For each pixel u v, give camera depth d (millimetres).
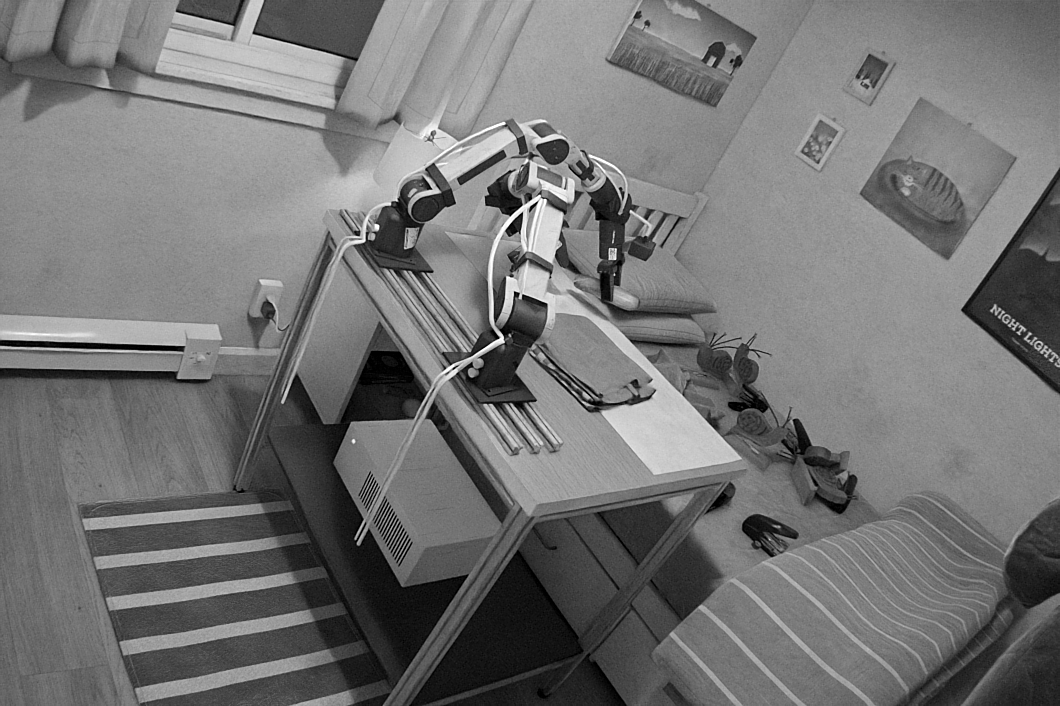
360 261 1558
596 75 2457
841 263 2675
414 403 2456
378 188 2300
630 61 2465
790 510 2204
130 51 1583
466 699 1833
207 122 1872
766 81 2908
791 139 2828
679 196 2986
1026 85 2177
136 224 1936
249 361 2432
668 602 1947
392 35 1875
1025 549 788
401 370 2604
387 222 1514
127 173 1833
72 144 1703
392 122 2136
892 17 2516
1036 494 2138
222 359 2366
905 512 2232
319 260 1705
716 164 3076
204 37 1823
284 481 2162
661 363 2443
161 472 1962
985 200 2271
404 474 1850
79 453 1867
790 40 2827
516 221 1693
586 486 1266
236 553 1867
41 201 1742
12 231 1742
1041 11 2124
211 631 1650
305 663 1703
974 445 2298
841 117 2675
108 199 1846
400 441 1945
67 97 1625
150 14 1548
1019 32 2184
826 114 2720
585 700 1995
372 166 2238
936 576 1962
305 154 2091
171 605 1651
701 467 1492
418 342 1404
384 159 2088
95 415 1999
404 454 1347
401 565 1748
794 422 2536
